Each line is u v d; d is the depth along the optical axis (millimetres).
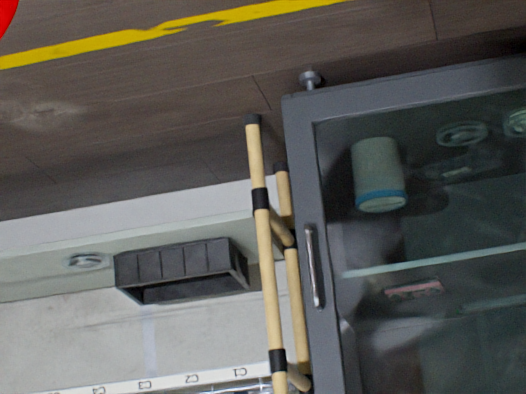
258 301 2729
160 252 2503
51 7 1956
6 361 2813
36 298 2845
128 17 2019
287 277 2652
